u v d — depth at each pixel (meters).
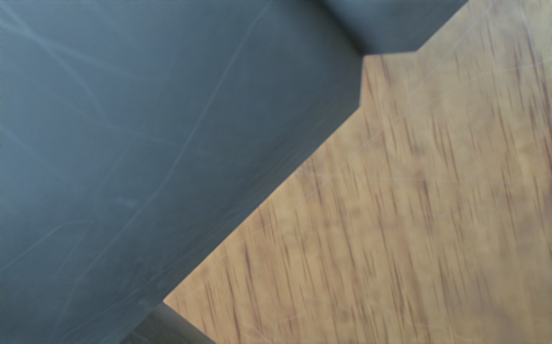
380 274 0.283
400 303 0.281
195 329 0.075
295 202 0.290
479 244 0.274
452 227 0.276
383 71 0.281
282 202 0.291
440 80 0.276
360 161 0.284
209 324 0.299
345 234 0.285
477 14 0.272
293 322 0.291
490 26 0.271
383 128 0.281
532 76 0.268
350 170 0.285
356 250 0.285
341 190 0.286
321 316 0.288
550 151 0.267
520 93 0.269
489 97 0.272
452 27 0.275
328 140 0.286
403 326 0.281
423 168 0.278
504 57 0.270
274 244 0.292
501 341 0.272
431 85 0.277
